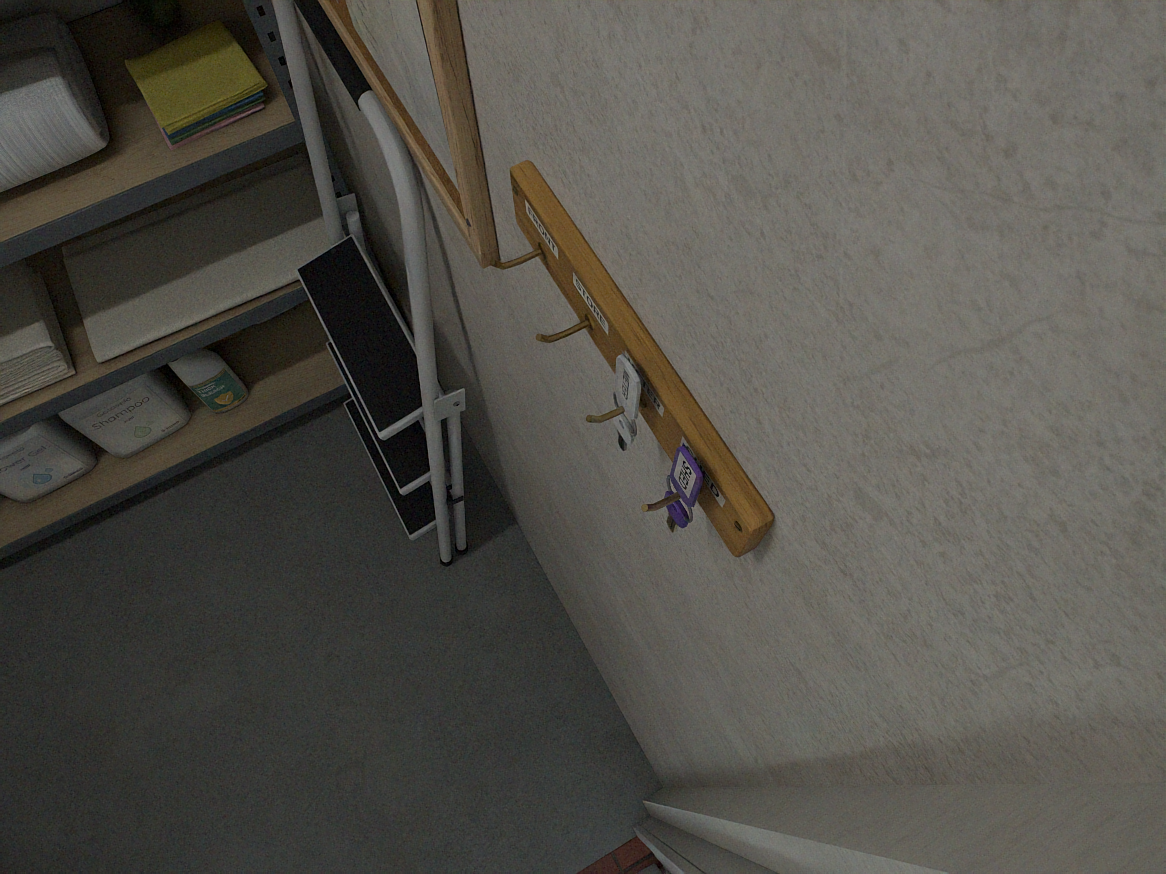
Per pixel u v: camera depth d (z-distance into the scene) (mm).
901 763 376
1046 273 168
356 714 1724
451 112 507
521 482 1360
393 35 568
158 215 1606
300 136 1265
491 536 1871
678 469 388
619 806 1644
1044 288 171
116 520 1905
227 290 1522
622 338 411
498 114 474
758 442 351
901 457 252
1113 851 190
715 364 353
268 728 1717
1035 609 226
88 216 1196
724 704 685
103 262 1556
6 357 1389
